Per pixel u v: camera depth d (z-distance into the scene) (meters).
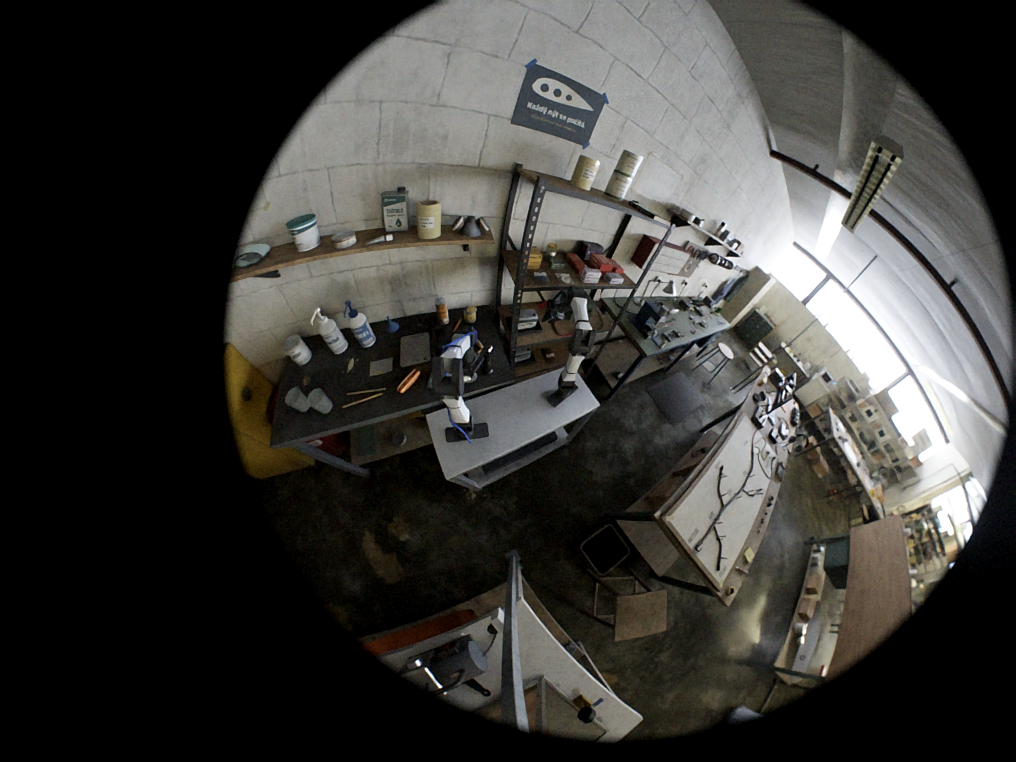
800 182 1.610
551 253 1.110
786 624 0.836
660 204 1.404
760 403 2.116
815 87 0.385
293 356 0.326
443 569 0.672
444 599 0.533
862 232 1.352
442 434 0.690
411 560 0.596
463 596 0.609
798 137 0.936
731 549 0.819
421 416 1.135
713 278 3.146
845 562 0.983
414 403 0.683
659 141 0.942
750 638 0.750
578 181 0.770
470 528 0.953
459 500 1.042
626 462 1.847
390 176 0.404
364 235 0.446
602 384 2.367
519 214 0.939
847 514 2.487
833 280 3.802
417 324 0.912
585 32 0.297
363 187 0.349
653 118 0.793
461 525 0.936
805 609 0.829
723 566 0.734
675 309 2.380
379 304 0.733
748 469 1.296
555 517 1.274
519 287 0.876
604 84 0.546
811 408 4.408
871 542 0.880
